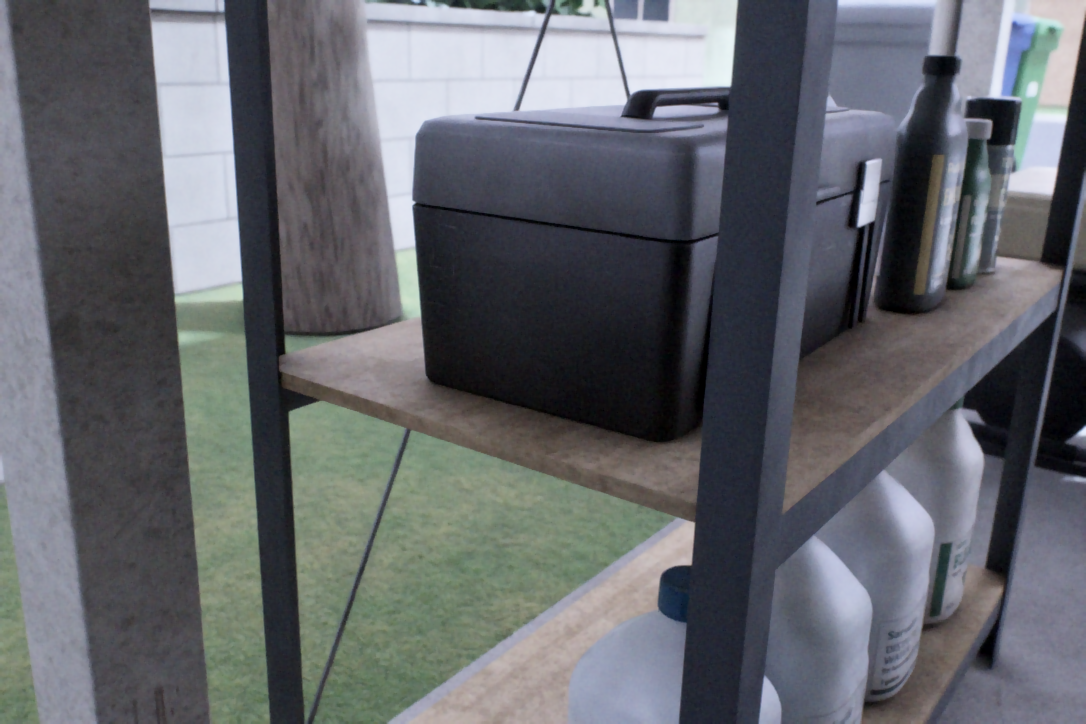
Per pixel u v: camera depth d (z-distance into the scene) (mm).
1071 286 1629
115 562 684
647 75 4831
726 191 472
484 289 643
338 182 2574
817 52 447
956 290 1017
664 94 692
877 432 657
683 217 554
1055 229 1154
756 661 547
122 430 667
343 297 2625
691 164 548
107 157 621
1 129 591
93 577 672
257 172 671
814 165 471
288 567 755
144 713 729
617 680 723
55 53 582
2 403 673
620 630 771
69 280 617
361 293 2653
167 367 686
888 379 734
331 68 2522
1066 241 1150
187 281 2998
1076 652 1327
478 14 3764
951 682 1081
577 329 611
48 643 717
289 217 2569
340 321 2629
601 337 602
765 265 469
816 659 820
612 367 604
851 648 838
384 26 3421
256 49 644
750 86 453
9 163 594
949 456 1098
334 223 2583
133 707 720
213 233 3037
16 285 623
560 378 629
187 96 2874
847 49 2739
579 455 582
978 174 988
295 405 765
